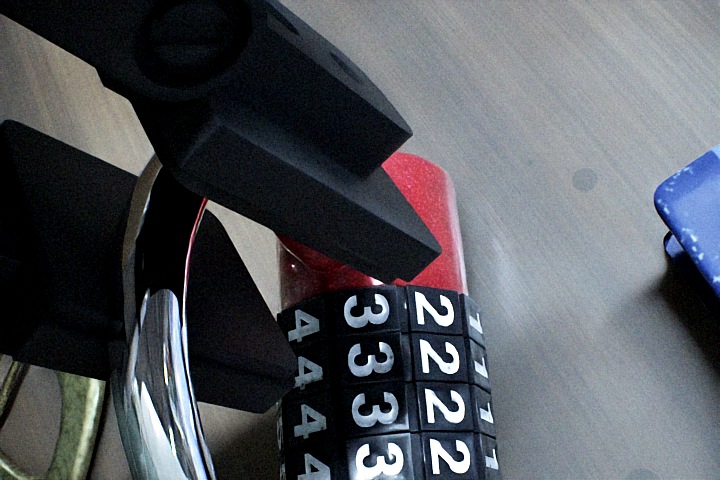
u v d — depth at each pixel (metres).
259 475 0.160
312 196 0.079
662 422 0.135
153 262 0.080
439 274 0.129
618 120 0.149
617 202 0.146
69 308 0.076
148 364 0.077
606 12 0.154
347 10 0.177
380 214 0.088
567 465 0.139
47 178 0.087
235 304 0.104
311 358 0.124
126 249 0.081
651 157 0.145
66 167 0.092
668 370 0.136
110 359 0.079
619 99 0.149
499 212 0.154
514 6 0.162
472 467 0.121
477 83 0.161
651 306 0.140
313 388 0.123
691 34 0.147
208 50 0.063
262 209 0.077
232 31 0.065
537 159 0.153
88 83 0.204
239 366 0.097
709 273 0.115
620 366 0.139
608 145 0.148
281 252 0.136
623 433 0.137
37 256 0.078
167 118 0.070
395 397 0.119
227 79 0.066
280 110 0.079
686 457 0.132
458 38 0.165
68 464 0.172
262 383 0.100
